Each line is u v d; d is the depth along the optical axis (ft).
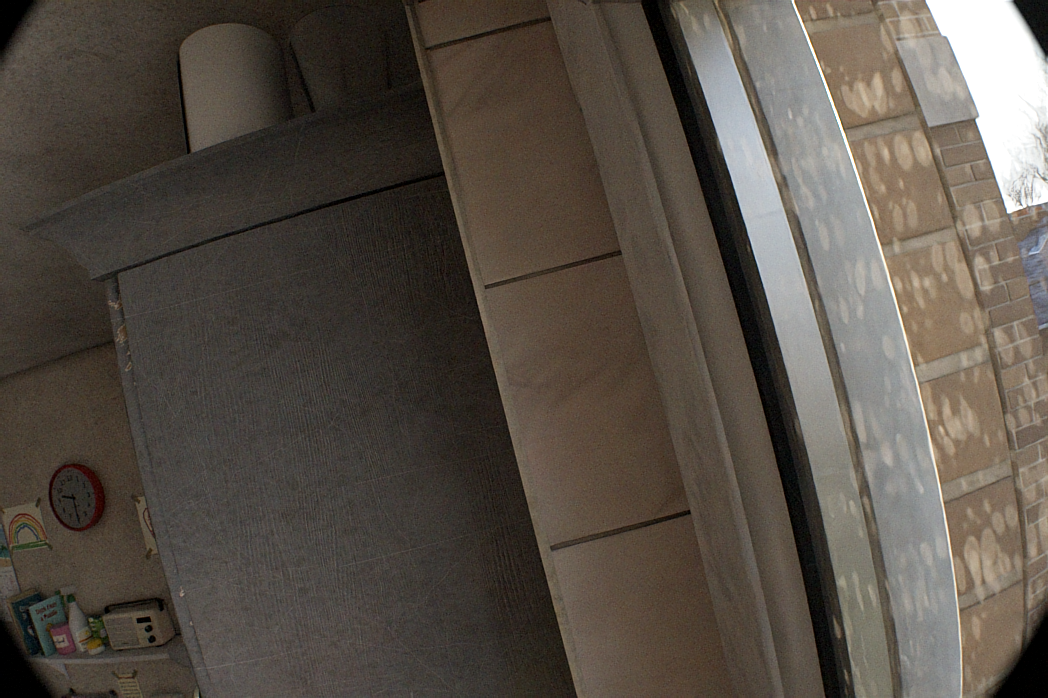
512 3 1.001
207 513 1.258
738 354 0.556
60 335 4.886
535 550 1.226
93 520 5.486
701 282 0.577
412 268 1.276
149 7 1.575
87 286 3.867
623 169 0.679
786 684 0.557
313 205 1.281
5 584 5.582
